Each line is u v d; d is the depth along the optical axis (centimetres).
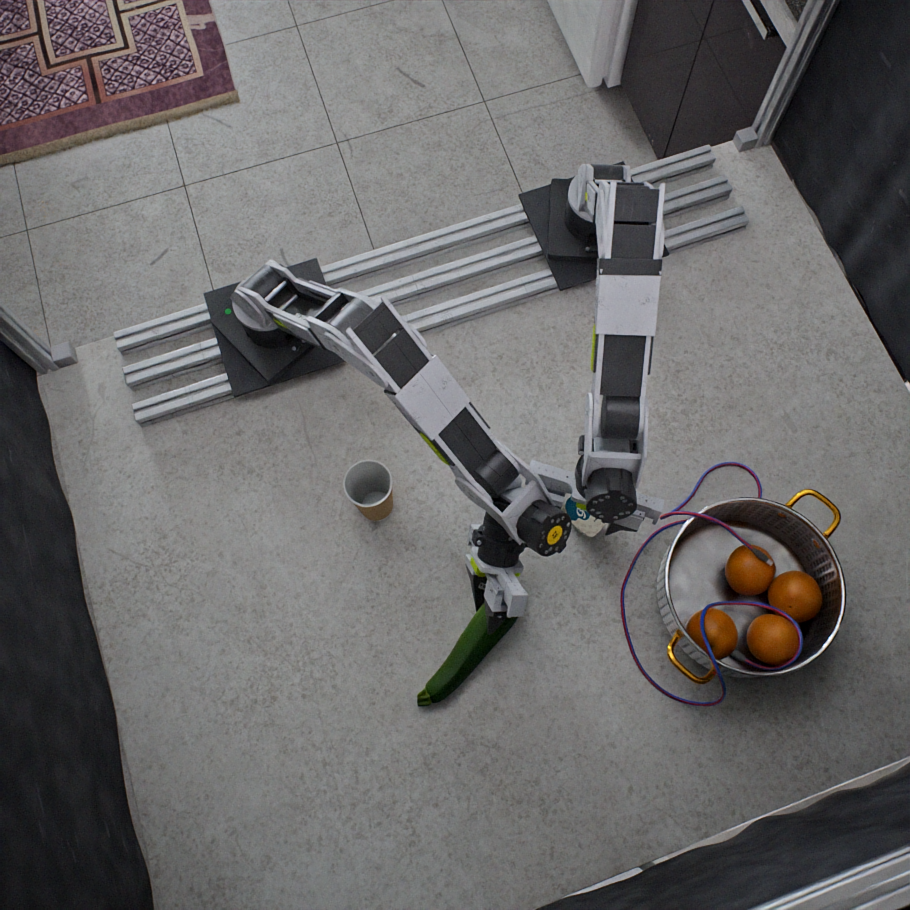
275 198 255.5
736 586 124.6
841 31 127.8
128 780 205.4
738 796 120.6
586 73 257.0
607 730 123.5
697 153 150.4
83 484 135.8
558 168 257.8
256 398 140.1
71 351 140.5
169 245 250.9
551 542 113.3
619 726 123.7
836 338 142.4
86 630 125.6
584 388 140.1
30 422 132.0
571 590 129.8
